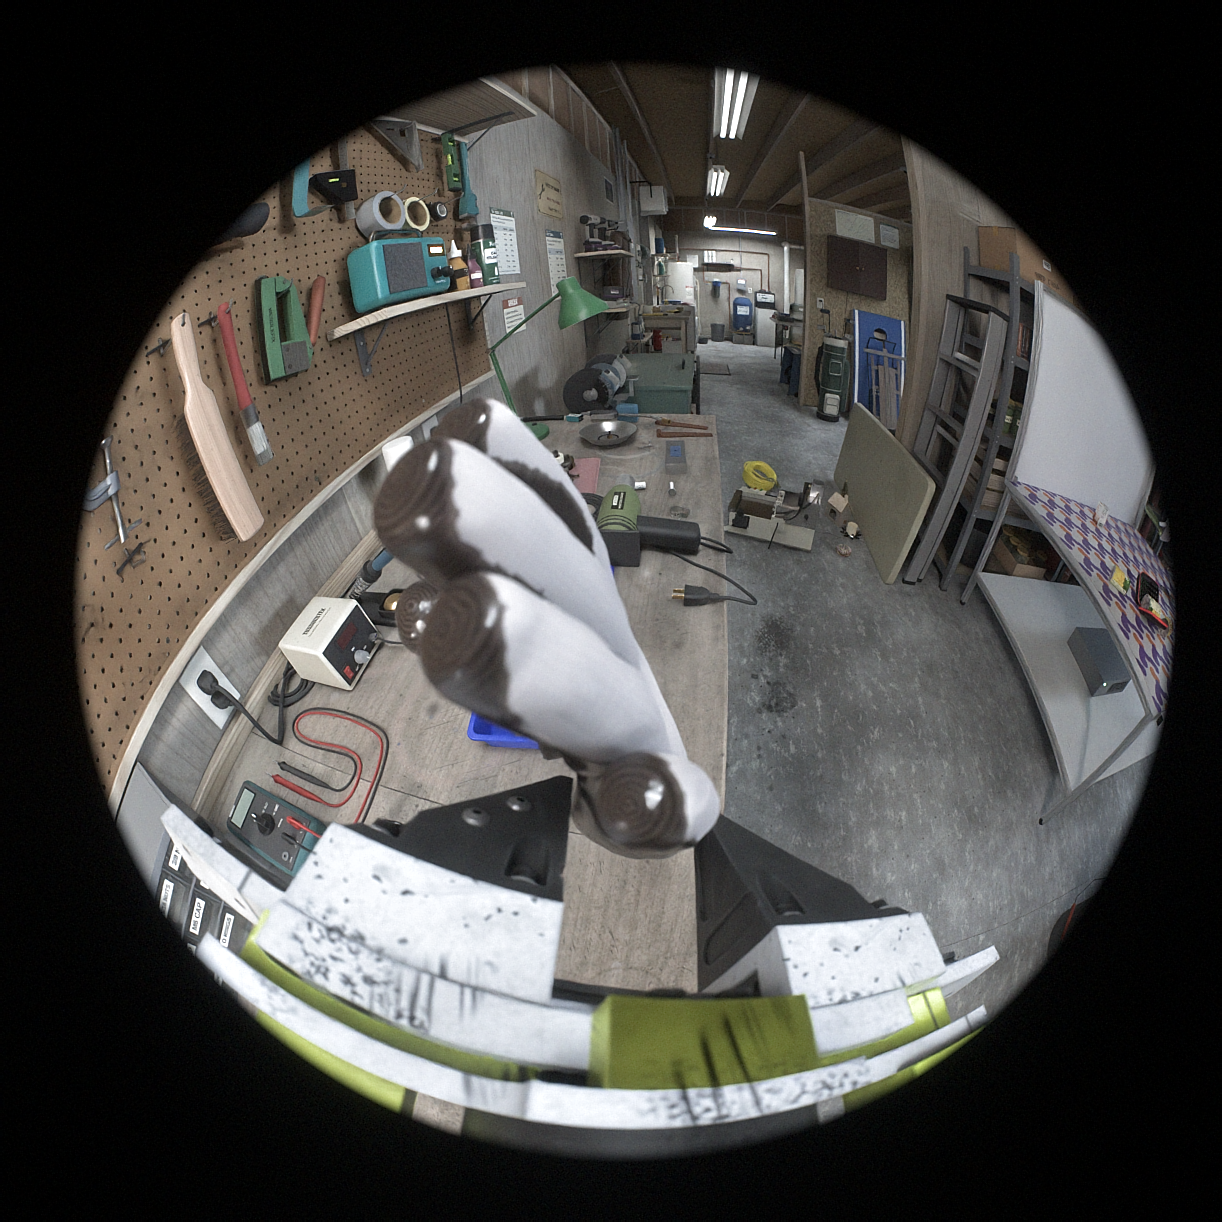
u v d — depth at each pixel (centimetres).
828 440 336.4
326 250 43.0
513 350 135.6
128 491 22.7
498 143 78.2
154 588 29.7
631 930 32.0
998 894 80.1
